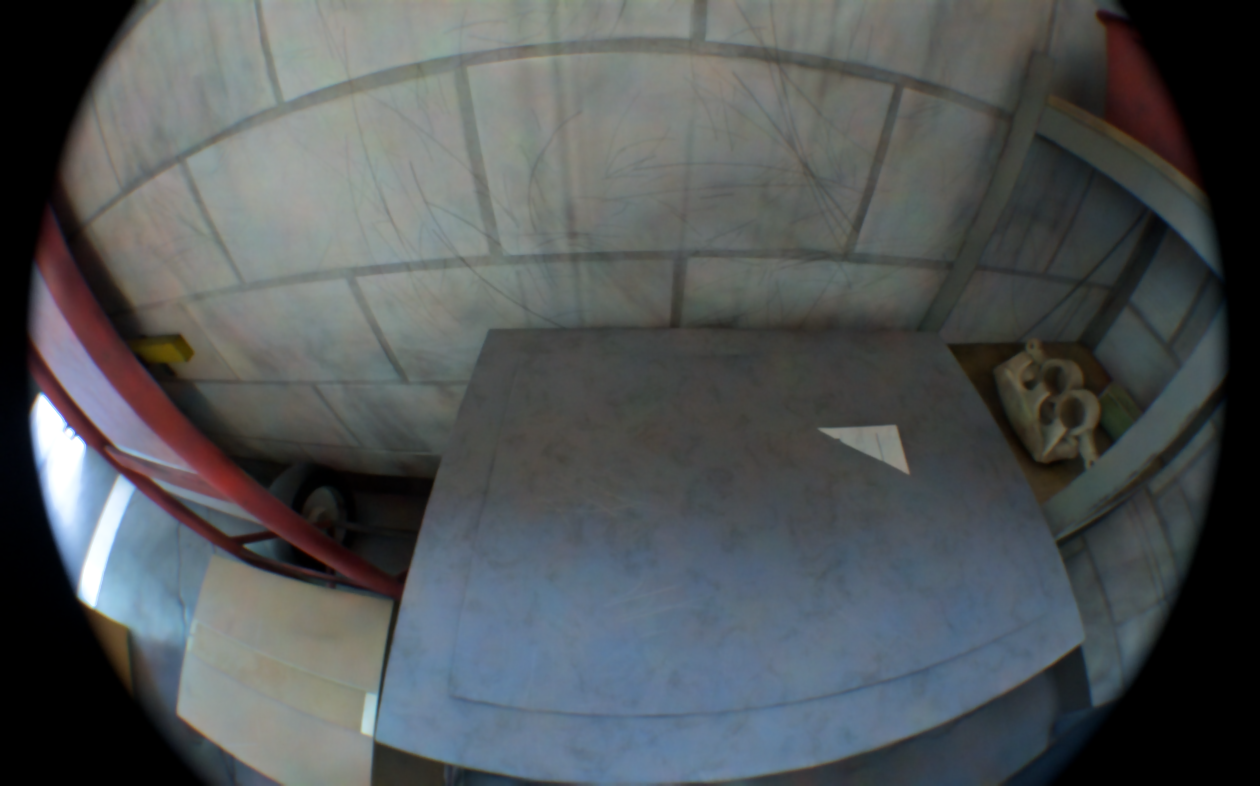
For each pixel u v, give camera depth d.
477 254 0.405
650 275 0.432
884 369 0.380
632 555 0.257
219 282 0.393
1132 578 0.299
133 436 0.464
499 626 0.219
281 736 0.220
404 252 0.396
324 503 0.676
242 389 0.561
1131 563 0.314
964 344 0.501
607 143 0.327
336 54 0.241
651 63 0.278
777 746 0.164
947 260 0.412
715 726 0.177
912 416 0.334
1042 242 0.379
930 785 0.343
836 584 0.233
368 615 0.351
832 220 0.381
